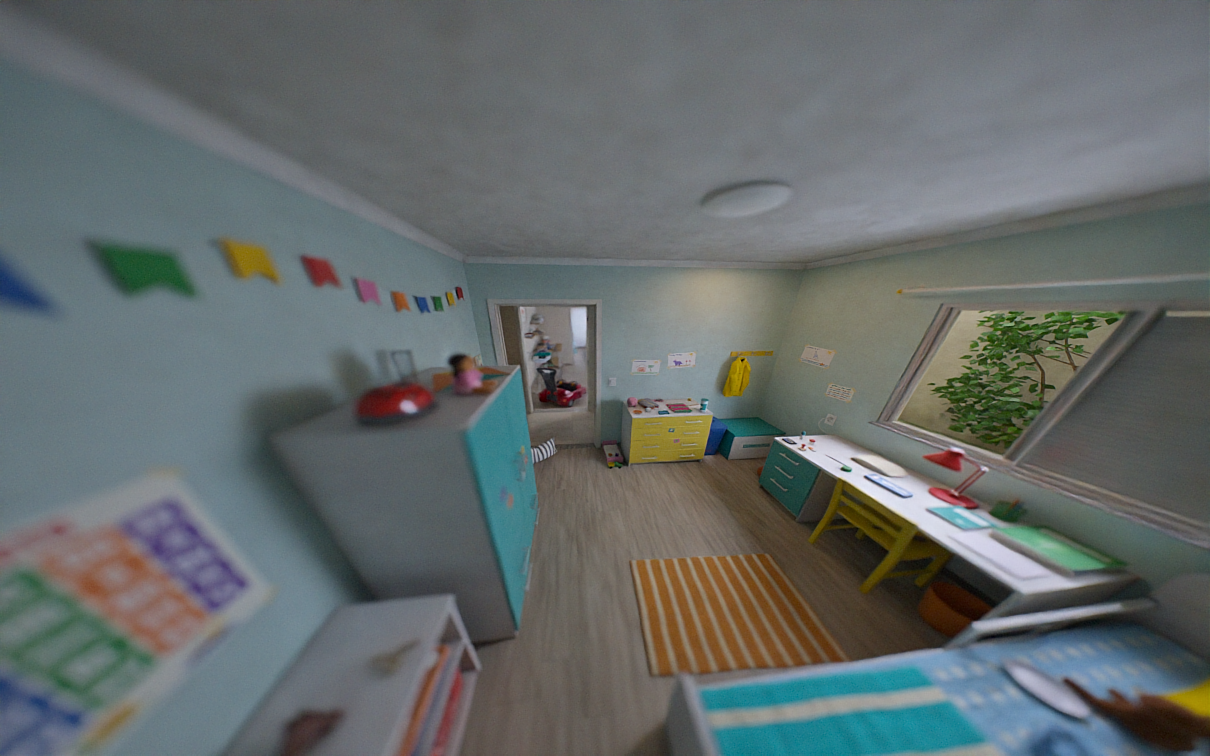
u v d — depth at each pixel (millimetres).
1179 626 955
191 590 555
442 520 889
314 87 500
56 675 409
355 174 822
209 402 596
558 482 2433
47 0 360
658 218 1213
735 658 1201
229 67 459
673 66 456
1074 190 925
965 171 799
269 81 487
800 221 1251
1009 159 736
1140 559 1033
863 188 912
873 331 1902
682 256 2071
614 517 2024
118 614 466
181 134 566
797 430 2585
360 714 642
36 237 409
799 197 985
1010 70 463
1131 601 992
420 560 964
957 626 1240
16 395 389
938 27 393
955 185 889
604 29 396
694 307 2461
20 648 383
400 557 946
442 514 877
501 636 1260
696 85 495
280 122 594
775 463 2134
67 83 437
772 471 2170
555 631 1306
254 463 674
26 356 397
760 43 417
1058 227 1173
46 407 411
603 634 1294
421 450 760
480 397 1000
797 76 475
